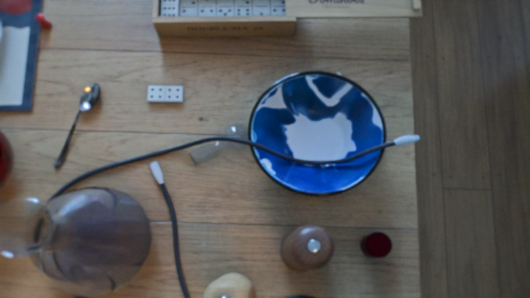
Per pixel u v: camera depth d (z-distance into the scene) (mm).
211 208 663
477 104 1515
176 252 641
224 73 711
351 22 735
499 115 1507
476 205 1437
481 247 1407
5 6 726
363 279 643
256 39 725
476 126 1497
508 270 1392
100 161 676
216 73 711
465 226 1421
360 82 711
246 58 718
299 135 688
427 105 1511
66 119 690
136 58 715
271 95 662
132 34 724
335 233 657
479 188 1450
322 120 695
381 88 710
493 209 1435
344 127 689
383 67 718
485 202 1440
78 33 723
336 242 654
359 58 721
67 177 670
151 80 707
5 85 696
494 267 1394
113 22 728
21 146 679
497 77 1538
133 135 686
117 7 734
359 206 667
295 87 673
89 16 730
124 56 715
